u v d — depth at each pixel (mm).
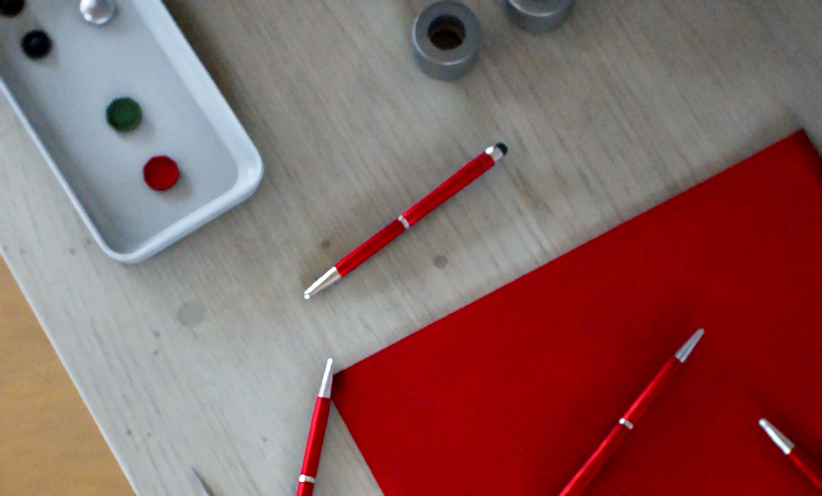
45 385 2016
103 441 2002
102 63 1125
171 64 1125
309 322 1093
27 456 1999
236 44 1131
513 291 1094
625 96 1122
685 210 1103
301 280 1099
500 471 1070
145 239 1101
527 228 1105
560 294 1093
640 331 1088
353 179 1112
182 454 1077
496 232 1104
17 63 1126
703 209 1102
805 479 1068
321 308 1095
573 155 1114
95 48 1127
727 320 1088
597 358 1084
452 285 1097
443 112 1121
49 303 1097
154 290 1098
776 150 1109
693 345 1077
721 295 1091
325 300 1096
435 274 1099
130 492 1990
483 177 1112
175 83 1122
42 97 1121
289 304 1096
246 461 1075
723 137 1116
